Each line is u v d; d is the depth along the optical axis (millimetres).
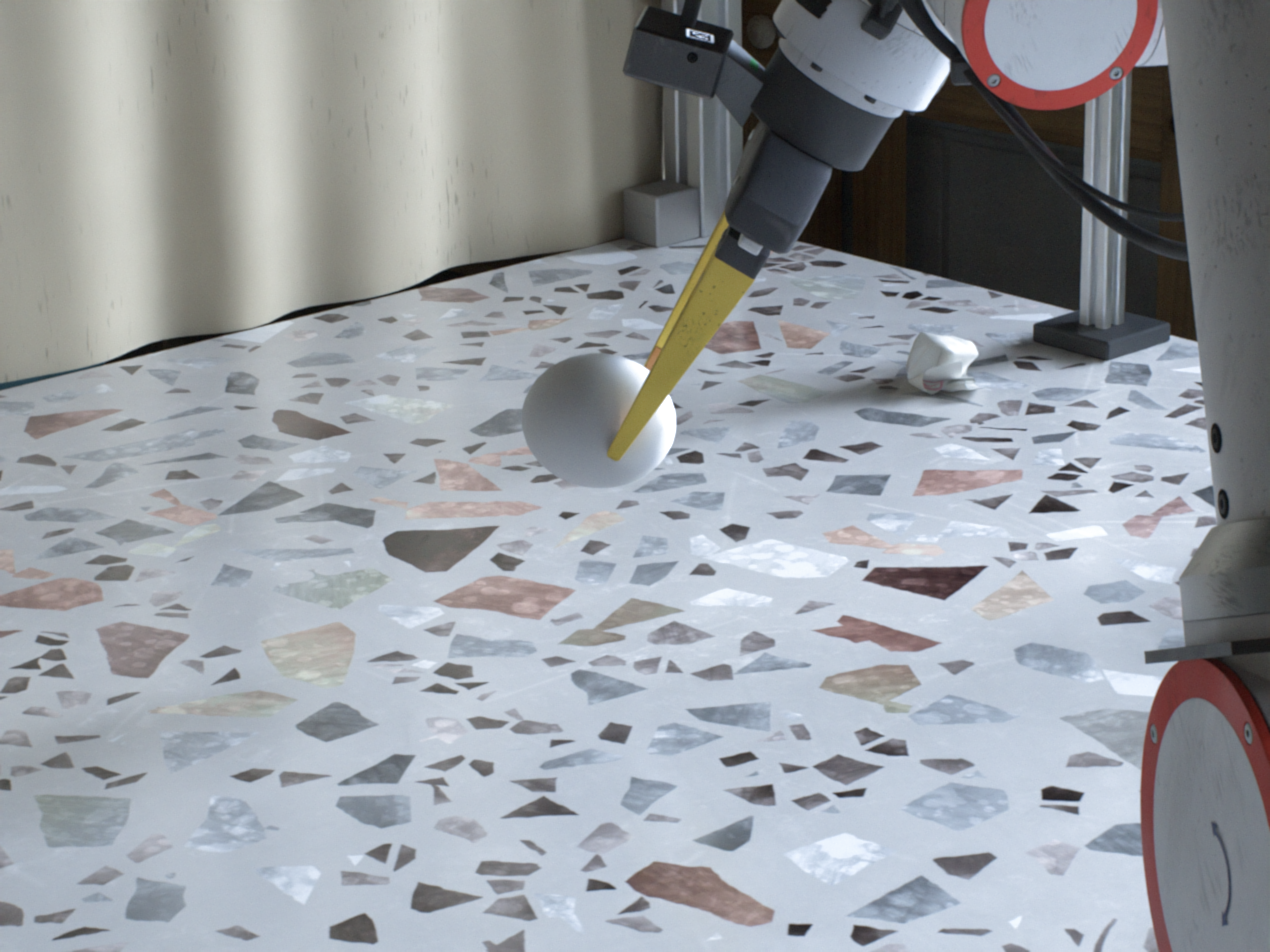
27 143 1823
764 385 1816
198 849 1242
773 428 1739
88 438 1746
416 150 2018
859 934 1161
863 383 1816
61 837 1255
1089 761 1305
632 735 1340
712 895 1194
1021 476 1653
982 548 1550
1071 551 1543
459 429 1748
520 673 1408
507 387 1822
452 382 1834
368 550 1565
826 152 1356
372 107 1980
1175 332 2826
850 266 2063
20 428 1766
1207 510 1596
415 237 2033
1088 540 1558
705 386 1816
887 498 1624
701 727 1346
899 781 1290
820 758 1313
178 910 1191
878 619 1462
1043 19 1211
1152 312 3380
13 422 1777
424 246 2046
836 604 1482
